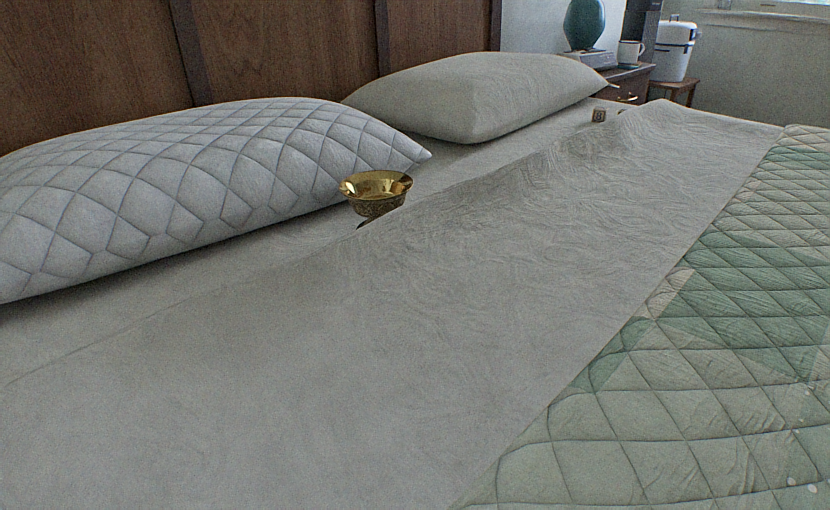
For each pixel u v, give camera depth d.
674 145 0.944
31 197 0.464
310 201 0.643
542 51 1.894
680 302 0.456
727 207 0.660
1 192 0.477
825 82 2.191
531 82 1.026
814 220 0.600
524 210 0.672
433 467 0.319
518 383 0.387
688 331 0.414
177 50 0.877
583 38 1.690
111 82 0.812
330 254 0.482
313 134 0.658
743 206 0.652
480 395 0.377
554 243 0.592
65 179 0.491
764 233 0.573
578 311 0.471
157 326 0.397
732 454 0.298
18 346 0.420
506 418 0.356
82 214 0.472
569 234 0.613
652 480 0.285
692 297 0.462
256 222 0.606
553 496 0.282
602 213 0.666
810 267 0.498
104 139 0.599
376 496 0.300
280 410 0.364
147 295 0.511
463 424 0.351
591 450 0.310
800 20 2.127
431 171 0.837
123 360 0.374
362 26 1.167
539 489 0.287
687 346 0.397
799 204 0.645
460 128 0.867
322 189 0.646
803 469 0.284
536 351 0.421
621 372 0.376
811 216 0.610
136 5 0.795
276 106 0.758
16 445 0.289
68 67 0.753
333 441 0.339
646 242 0.592
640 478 0.287
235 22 0.938
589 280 0.519
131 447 0.317
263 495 0.299
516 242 0.595
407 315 0.468
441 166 0.859
